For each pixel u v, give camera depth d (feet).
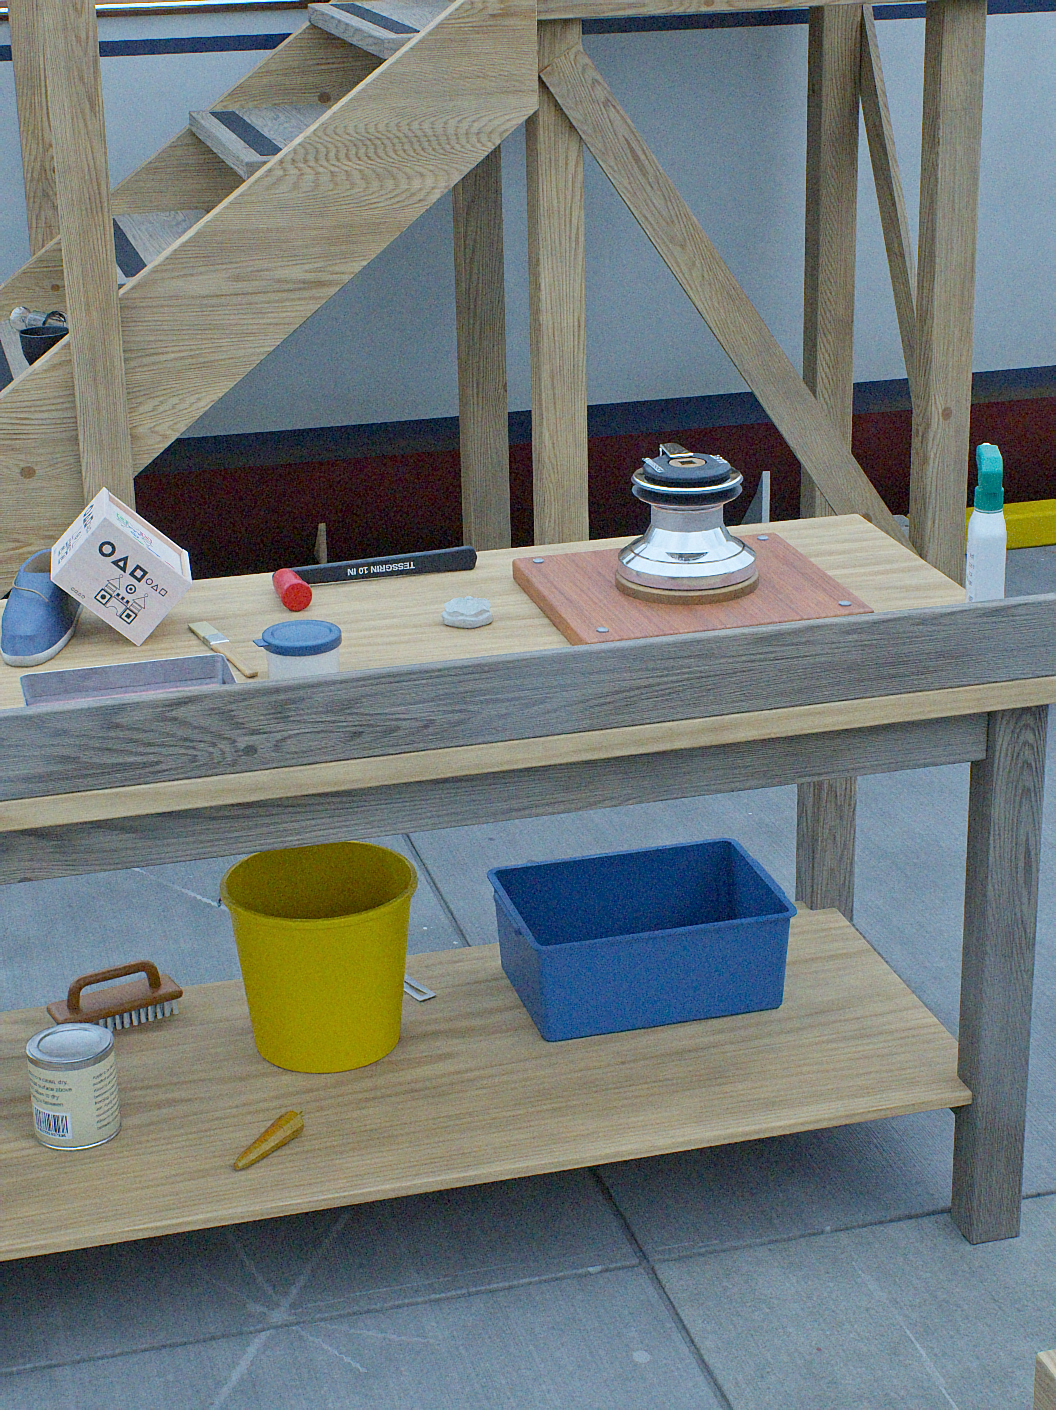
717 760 9.689
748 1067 10.787
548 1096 10.591
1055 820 14.985
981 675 9.680
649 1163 11.423
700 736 9.449
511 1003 11.393
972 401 19.910
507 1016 11.275
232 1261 10.748
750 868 11.587
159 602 10.293
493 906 14.031
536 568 10.903
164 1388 9.914
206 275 14.385
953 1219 10.900
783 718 9.516
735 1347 10.086
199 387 14.594
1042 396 20.068
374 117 14.333
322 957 10.534
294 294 14.557
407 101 14.352
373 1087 10.696
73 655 10.259
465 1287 10.526
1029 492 21.267
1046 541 20.119
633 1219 10.988
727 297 15.403
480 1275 10.607
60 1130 10.221
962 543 16.486
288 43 16.580
